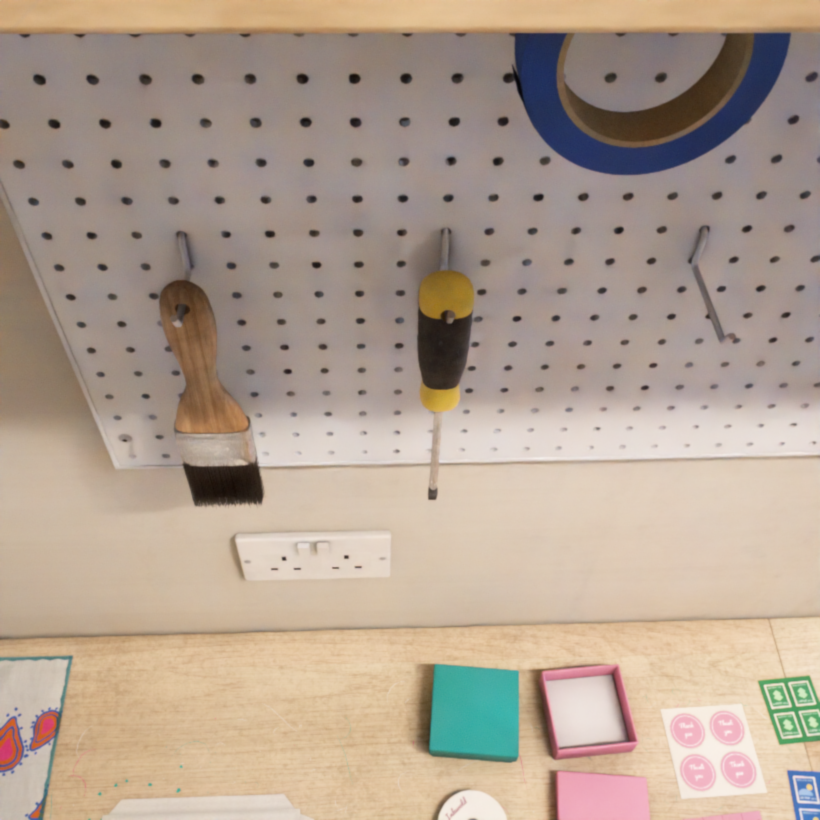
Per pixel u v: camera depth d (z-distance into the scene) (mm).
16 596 961
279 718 989
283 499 825
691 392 675
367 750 972
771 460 803
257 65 448
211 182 504
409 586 977
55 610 992
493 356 634
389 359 632
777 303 601
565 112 408
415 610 1026
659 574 976
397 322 603
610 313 603
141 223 526
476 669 991
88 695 1000
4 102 459
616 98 471
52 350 651
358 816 933
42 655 1025
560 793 933
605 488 831
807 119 486
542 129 414
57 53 439
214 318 551
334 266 559
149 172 497
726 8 112
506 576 967
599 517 873
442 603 1014
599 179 513
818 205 534
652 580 987
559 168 506
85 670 1016
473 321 604
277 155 492
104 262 549
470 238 545
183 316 526
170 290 526
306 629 1057
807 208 536
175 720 986
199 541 881
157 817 927
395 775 957
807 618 1070
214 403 601
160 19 110
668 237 550
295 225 532
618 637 1052
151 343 609
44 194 507
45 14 109
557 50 386
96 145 482
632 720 966
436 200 521
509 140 489
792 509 874
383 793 947
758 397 683
